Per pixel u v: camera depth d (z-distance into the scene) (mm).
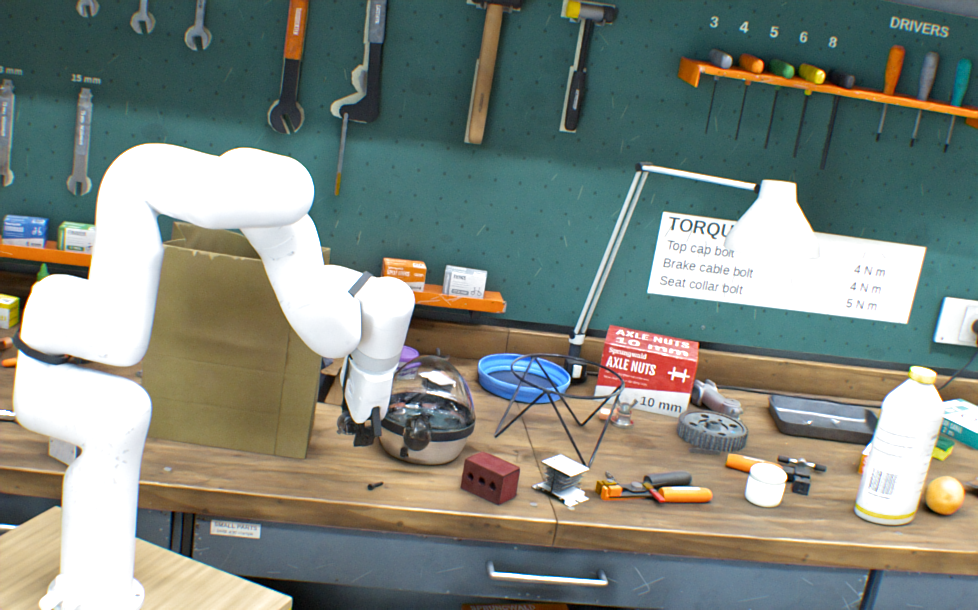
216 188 1501
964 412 2671
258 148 2461
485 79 2424
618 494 2097
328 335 1771
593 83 2489
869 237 2650
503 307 2509
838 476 2331
